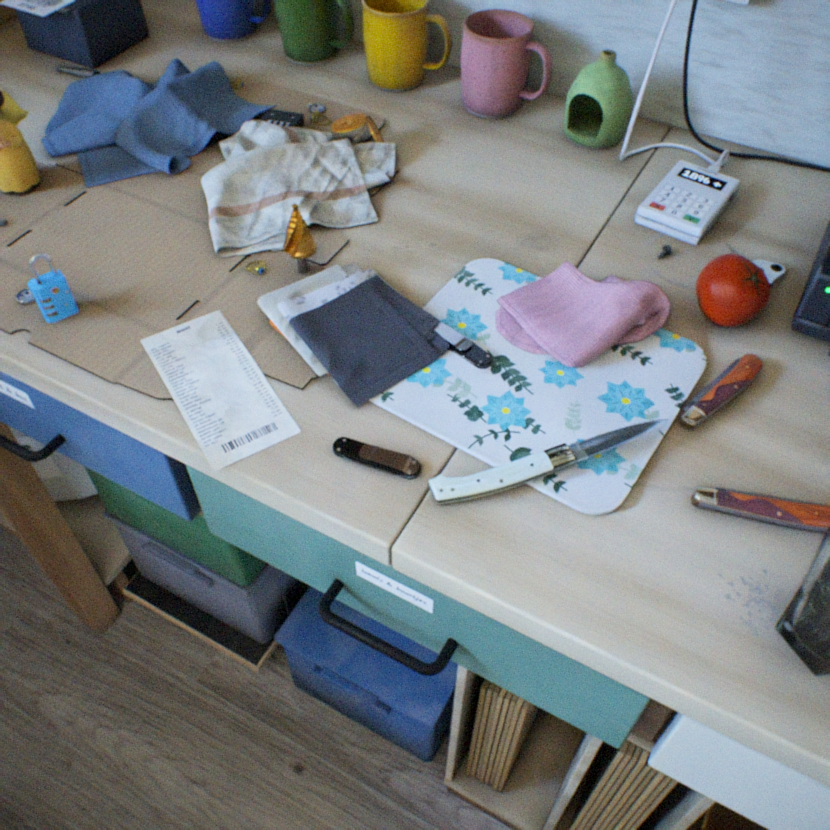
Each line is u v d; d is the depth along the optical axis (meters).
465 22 0.913
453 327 0.722
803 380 0.688
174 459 0.698
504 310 0.725
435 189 0.869
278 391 0.677
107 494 1.211
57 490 1.463
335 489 0.612
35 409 0.764
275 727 1.381
